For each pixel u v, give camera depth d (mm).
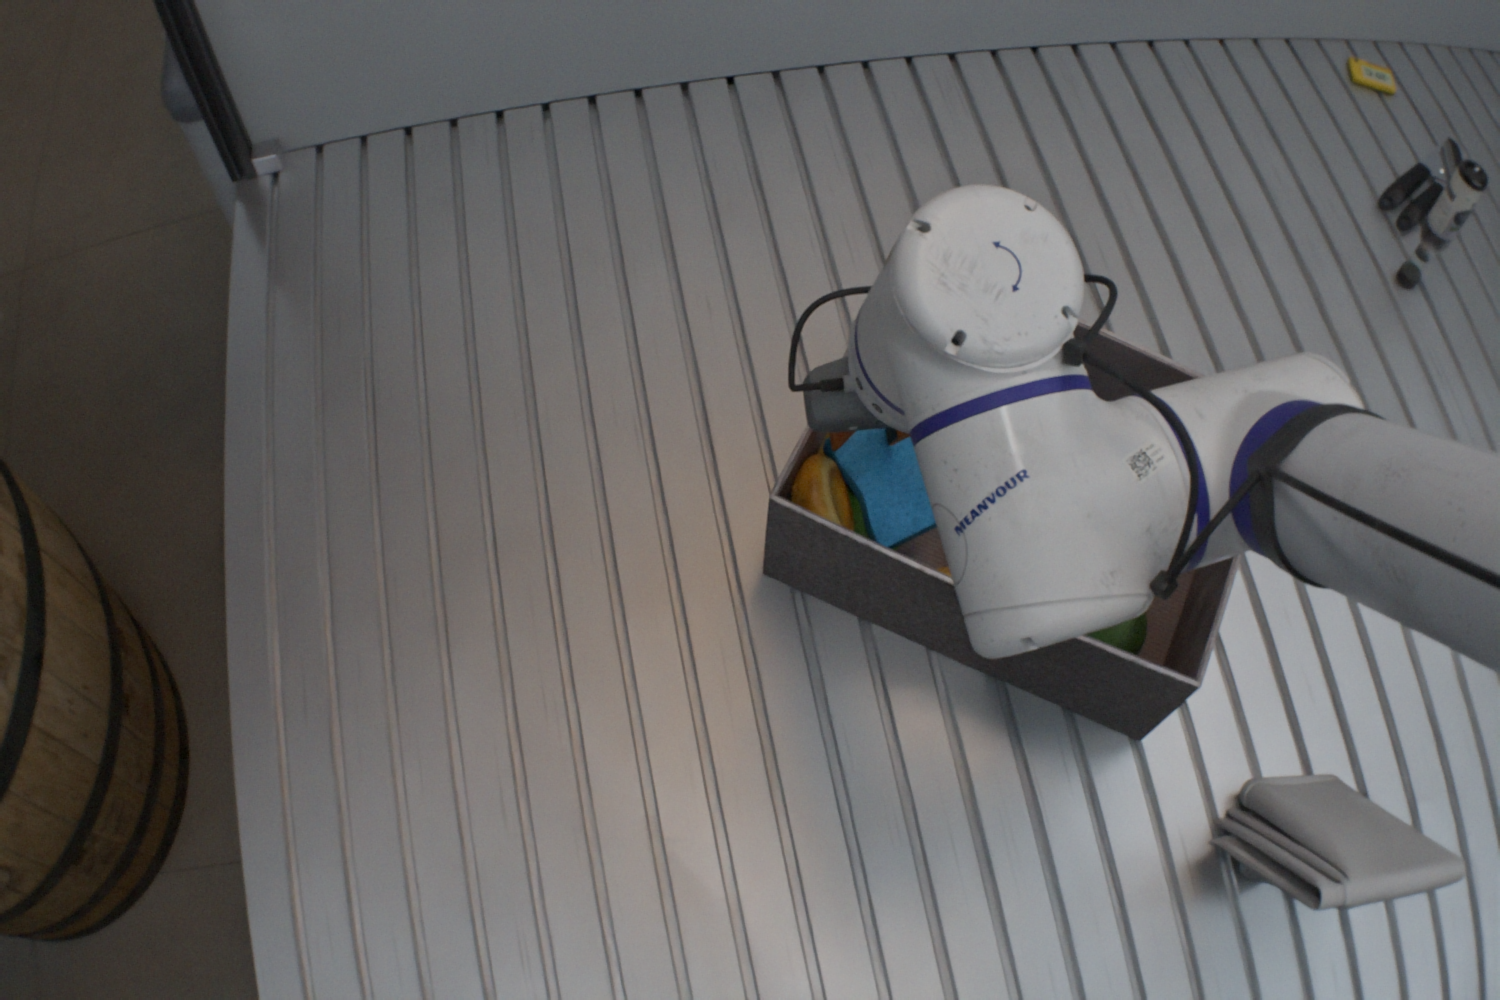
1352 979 906
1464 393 1152
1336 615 1044
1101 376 1034
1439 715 1000
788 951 918
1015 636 601
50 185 2192
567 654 1034
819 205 1229
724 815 965
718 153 1257
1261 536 574
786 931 925
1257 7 1318
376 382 1133
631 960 913
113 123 2261
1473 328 1197
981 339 600
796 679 1016
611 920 927
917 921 929
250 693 998
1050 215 619
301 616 1030
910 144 1268
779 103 1290
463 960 908
